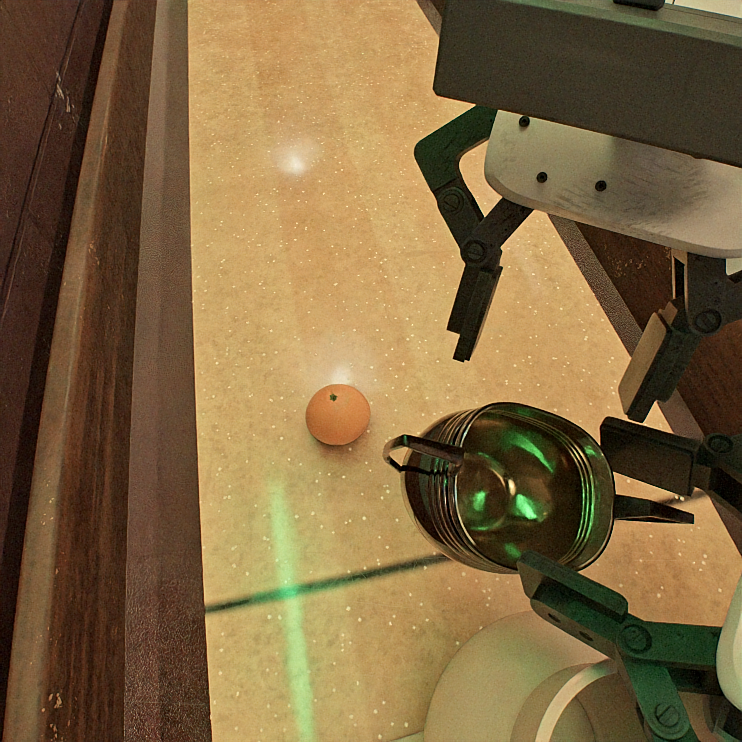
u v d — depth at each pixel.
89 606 0.351
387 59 0.749
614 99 0.116
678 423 0.503
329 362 0.456
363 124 0.655
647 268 0.537
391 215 0.561
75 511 0.358
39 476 0.349
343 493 0.391
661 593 0.352
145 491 0.460
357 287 0.504
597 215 0.168
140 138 0.720
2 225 0.455
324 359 0.457
